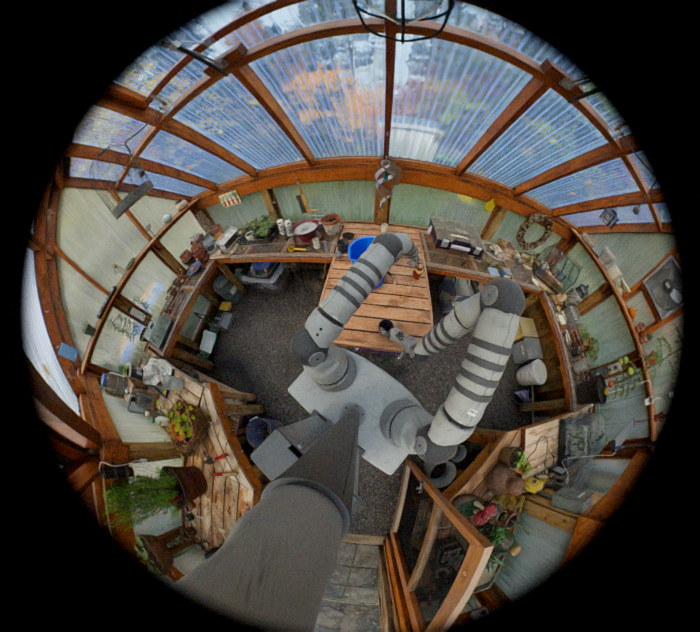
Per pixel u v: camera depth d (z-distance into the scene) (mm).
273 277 1850
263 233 1350
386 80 274
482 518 287
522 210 904
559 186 467
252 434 1094
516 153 468
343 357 556
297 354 437
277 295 2144
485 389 249
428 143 718
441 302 1910
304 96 405
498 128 336
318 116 575
